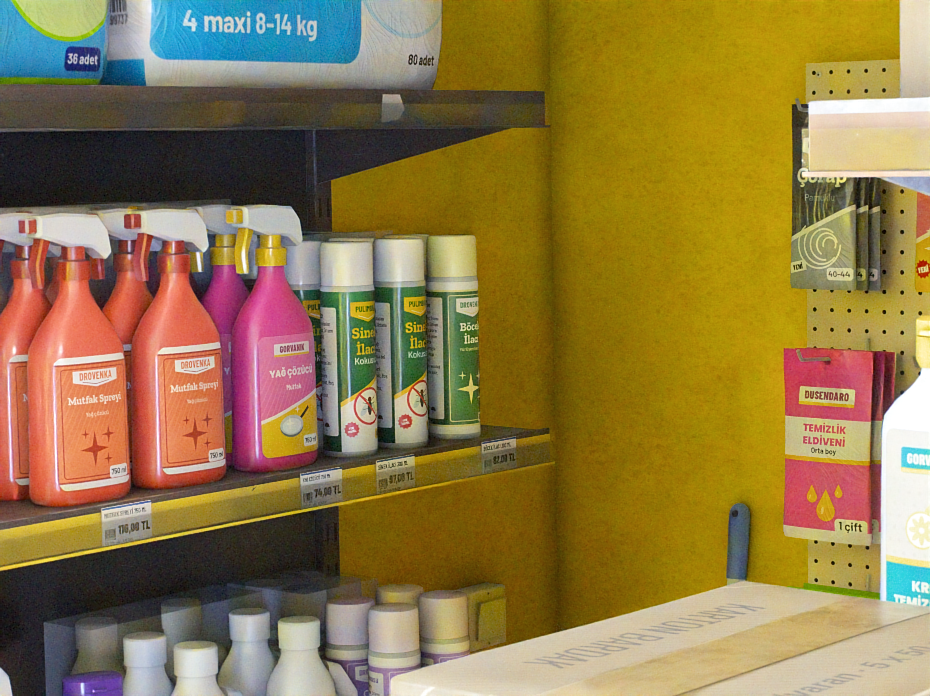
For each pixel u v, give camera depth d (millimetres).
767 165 2966
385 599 2568
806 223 2776
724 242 3018
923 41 1223
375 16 2380
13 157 2418
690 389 3071
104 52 2118
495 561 3132
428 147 2642
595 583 3200
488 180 3087
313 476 2289
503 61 3101
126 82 2192
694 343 3061
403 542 2983
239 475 2271
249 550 2715
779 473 2991
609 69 3116
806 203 2775
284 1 2274
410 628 2464
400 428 2450
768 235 2974
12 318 2130
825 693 960
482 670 1013
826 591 2828
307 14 2302
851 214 2741
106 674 2180
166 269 2195
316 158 2757
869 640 1060
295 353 2308
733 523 3012
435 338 2519
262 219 2284
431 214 2998
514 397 3150
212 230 2325
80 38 2080
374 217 2913
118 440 2128
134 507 2106
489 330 3102
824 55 2900
